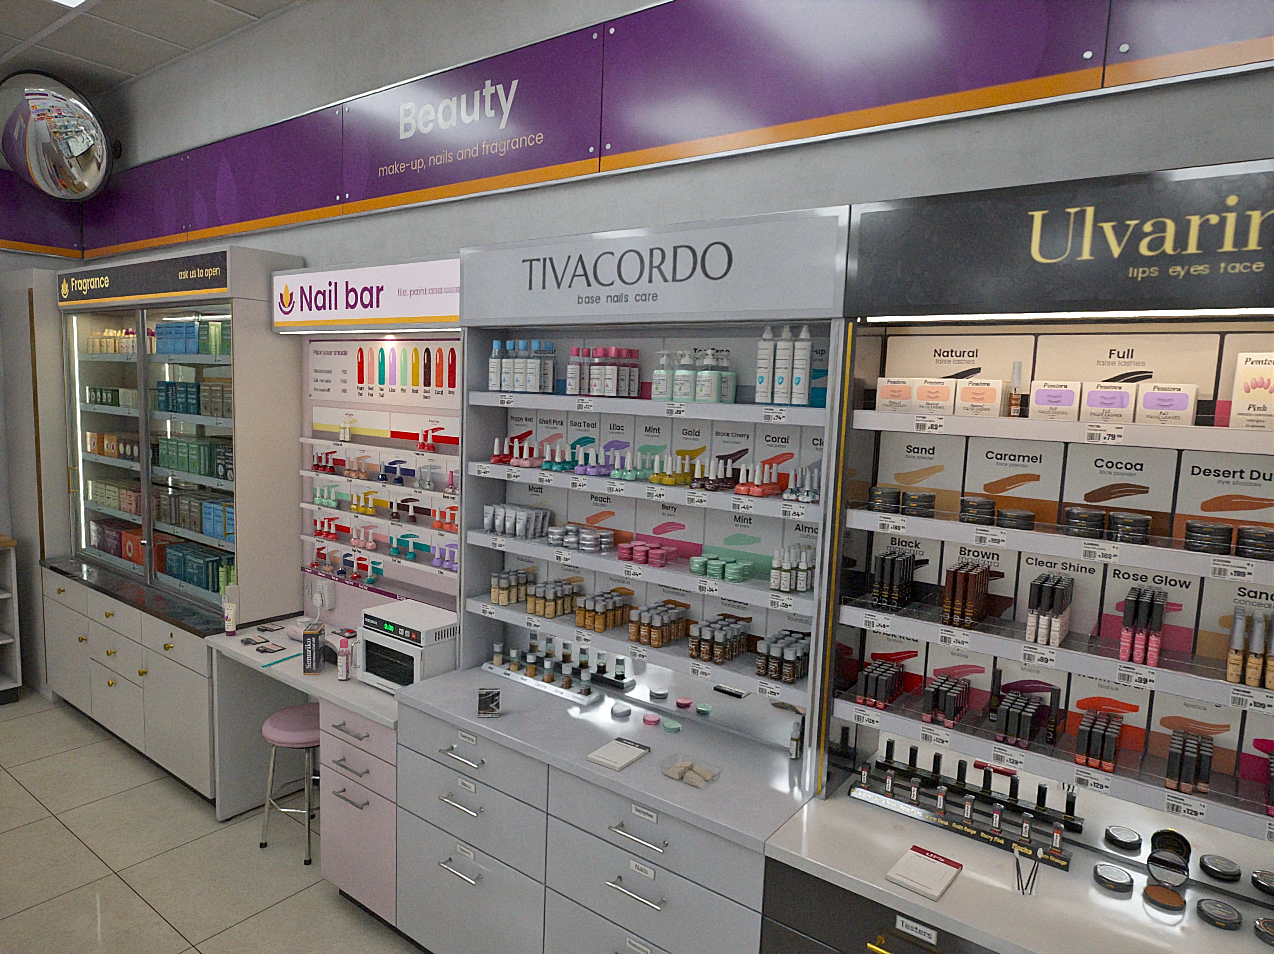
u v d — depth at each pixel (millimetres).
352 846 2607
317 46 3171
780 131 2001
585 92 2359
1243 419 1352
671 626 2191
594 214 2396
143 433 3667
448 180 2739
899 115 1825
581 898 2005
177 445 3605
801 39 1952
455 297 2543
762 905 1692
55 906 2679
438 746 2305
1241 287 1314
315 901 2757
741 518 2117
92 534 4269
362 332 2980
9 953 2457
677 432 2220
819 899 1608
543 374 2356
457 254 2525
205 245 3814
